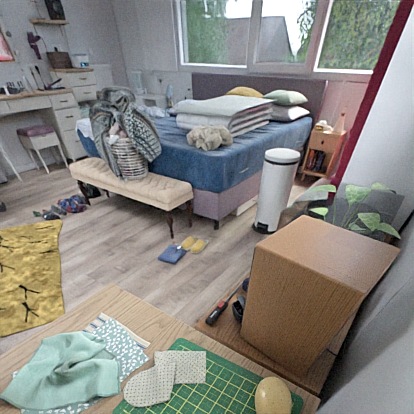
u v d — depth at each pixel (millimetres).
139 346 474
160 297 1680
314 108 2685
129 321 517
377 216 442
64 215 2473
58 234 2220
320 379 530
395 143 773
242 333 576
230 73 3004
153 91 3697
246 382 421
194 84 3214
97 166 2261
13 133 3051
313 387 517
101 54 3386
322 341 406
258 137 2125
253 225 2321
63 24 2881
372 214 447
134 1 3065
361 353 478
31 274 1826
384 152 802
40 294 1682
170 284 1770
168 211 1961
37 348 466
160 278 1815
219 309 640
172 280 1800
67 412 388
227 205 2143
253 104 2154
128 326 508
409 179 811
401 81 683
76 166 2267
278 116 2513
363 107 1587
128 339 484
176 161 1971
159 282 1785
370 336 486
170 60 3251
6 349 1393
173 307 1616
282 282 387
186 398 402
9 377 430
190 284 1771
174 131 2264
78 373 405
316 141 2720
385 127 762
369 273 330
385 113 741
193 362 445
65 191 2871
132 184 1988
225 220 2409
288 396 349
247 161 2052
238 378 426
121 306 546
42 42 2877
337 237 391
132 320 519
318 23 2327
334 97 2608
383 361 338
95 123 1866
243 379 425
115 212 2519
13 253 2007
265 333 508
